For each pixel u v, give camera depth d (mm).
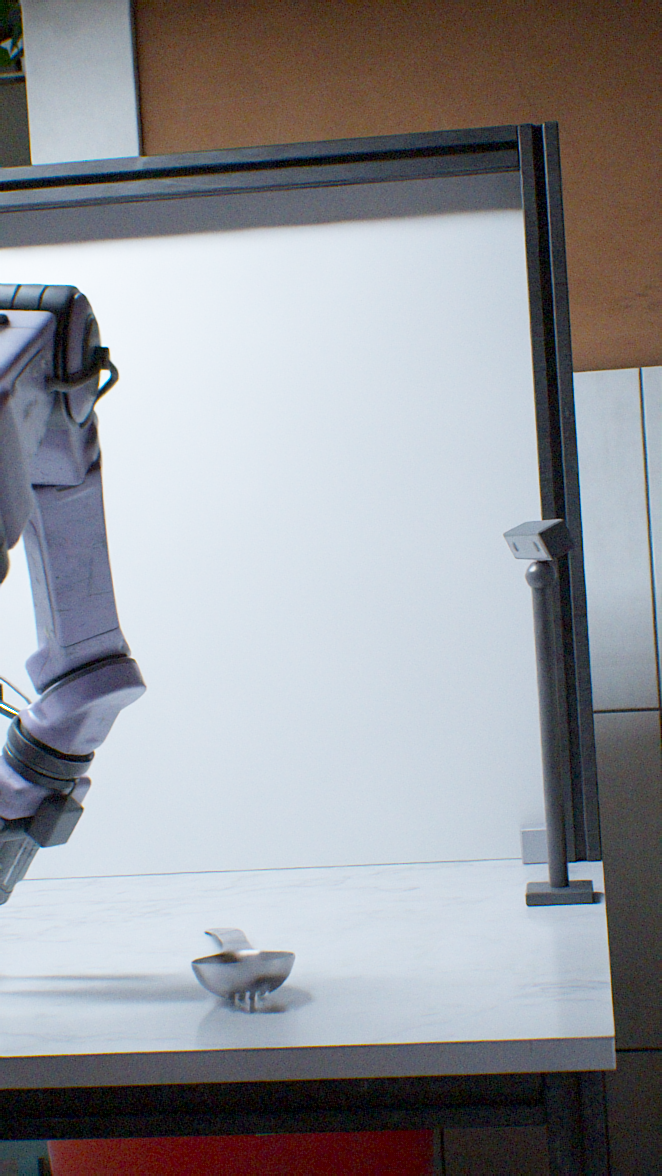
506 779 2122
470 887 1970
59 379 1305
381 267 2120
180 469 2150
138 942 1797
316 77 2776
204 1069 1400
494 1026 1415
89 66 2800
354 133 2771
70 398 1317
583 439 2729
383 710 2134
